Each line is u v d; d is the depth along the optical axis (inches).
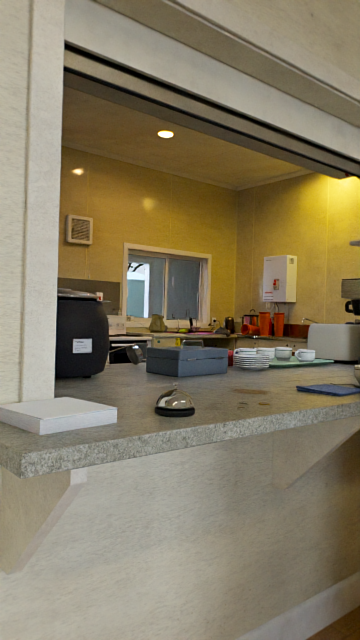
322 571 71.67
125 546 50.13
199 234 268.31
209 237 272.95
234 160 237.11
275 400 49.99
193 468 55.69
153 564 52.40
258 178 266.30
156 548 52.61
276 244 262.83
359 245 96.92
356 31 74.59
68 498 34.17
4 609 42.44
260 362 77.16
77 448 30.79
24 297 42.50
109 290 233.19
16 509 39.41
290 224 256.03
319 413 46.64
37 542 37.96
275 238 263.44
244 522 61.12
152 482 52.12
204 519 56.89
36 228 42.87
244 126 68.19
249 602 61.96
